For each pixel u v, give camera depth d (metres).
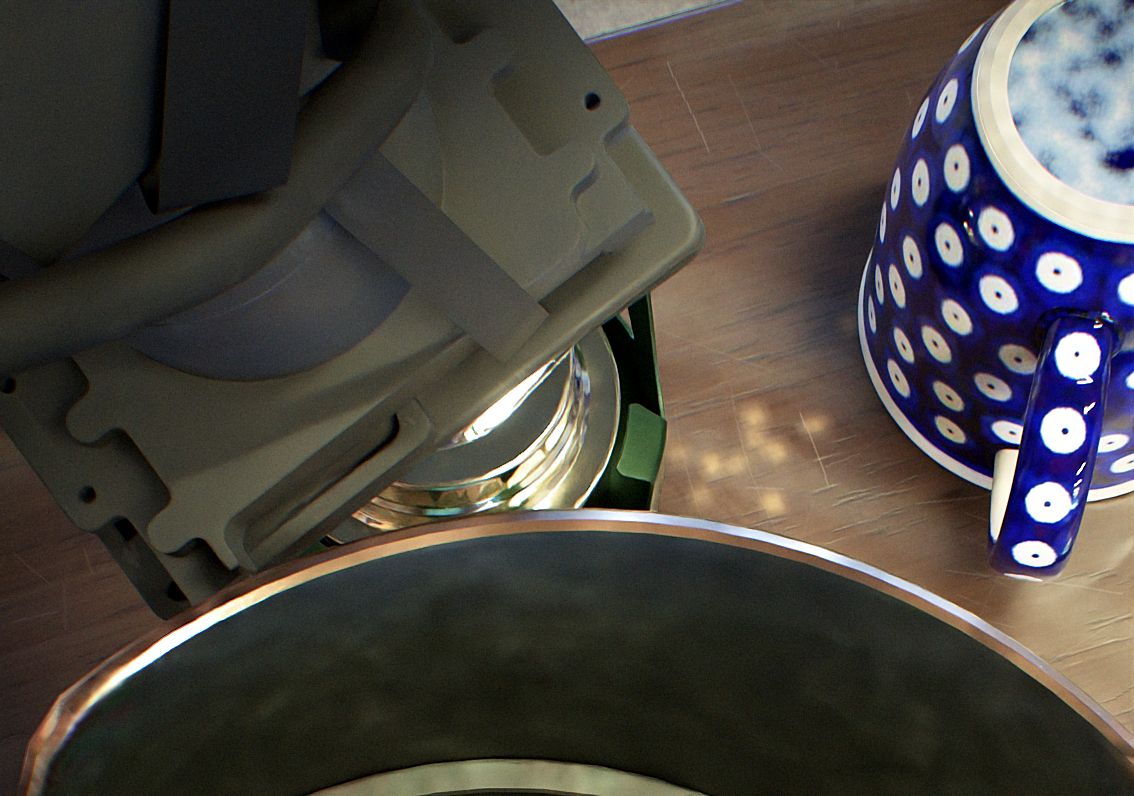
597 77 0.411
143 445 0.410
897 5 0.669
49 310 0.276
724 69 0.661
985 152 0.552
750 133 0.656
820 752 0.429
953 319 0.582
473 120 0.407
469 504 0.573
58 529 0.617
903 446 0.635
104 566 0.615
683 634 0.417
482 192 0.407
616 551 0.402
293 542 0.426
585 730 0.440
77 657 0.608
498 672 0.427
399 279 0.400
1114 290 0.556
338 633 0.407
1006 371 0.584
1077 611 0.625
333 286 0.379
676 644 0.419
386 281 0.395
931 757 0.417
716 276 0.645
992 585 0.626
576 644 0.421
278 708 0.418
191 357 0.389
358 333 0.403
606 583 0.408
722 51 0.662
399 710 0.431
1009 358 0.580
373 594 0.402
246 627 0.395
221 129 0.281
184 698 0.401
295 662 0.409
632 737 0.440
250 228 0.293
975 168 0.555
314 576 0.394
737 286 0.644
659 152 0.653
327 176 0.305
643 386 0.625
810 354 0.640
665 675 0.426
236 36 0.270
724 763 0.440
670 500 0.627
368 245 0.365
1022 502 0.569
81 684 0.387
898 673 0.409
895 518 0.629
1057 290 0.559
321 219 0.357
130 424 0.411
